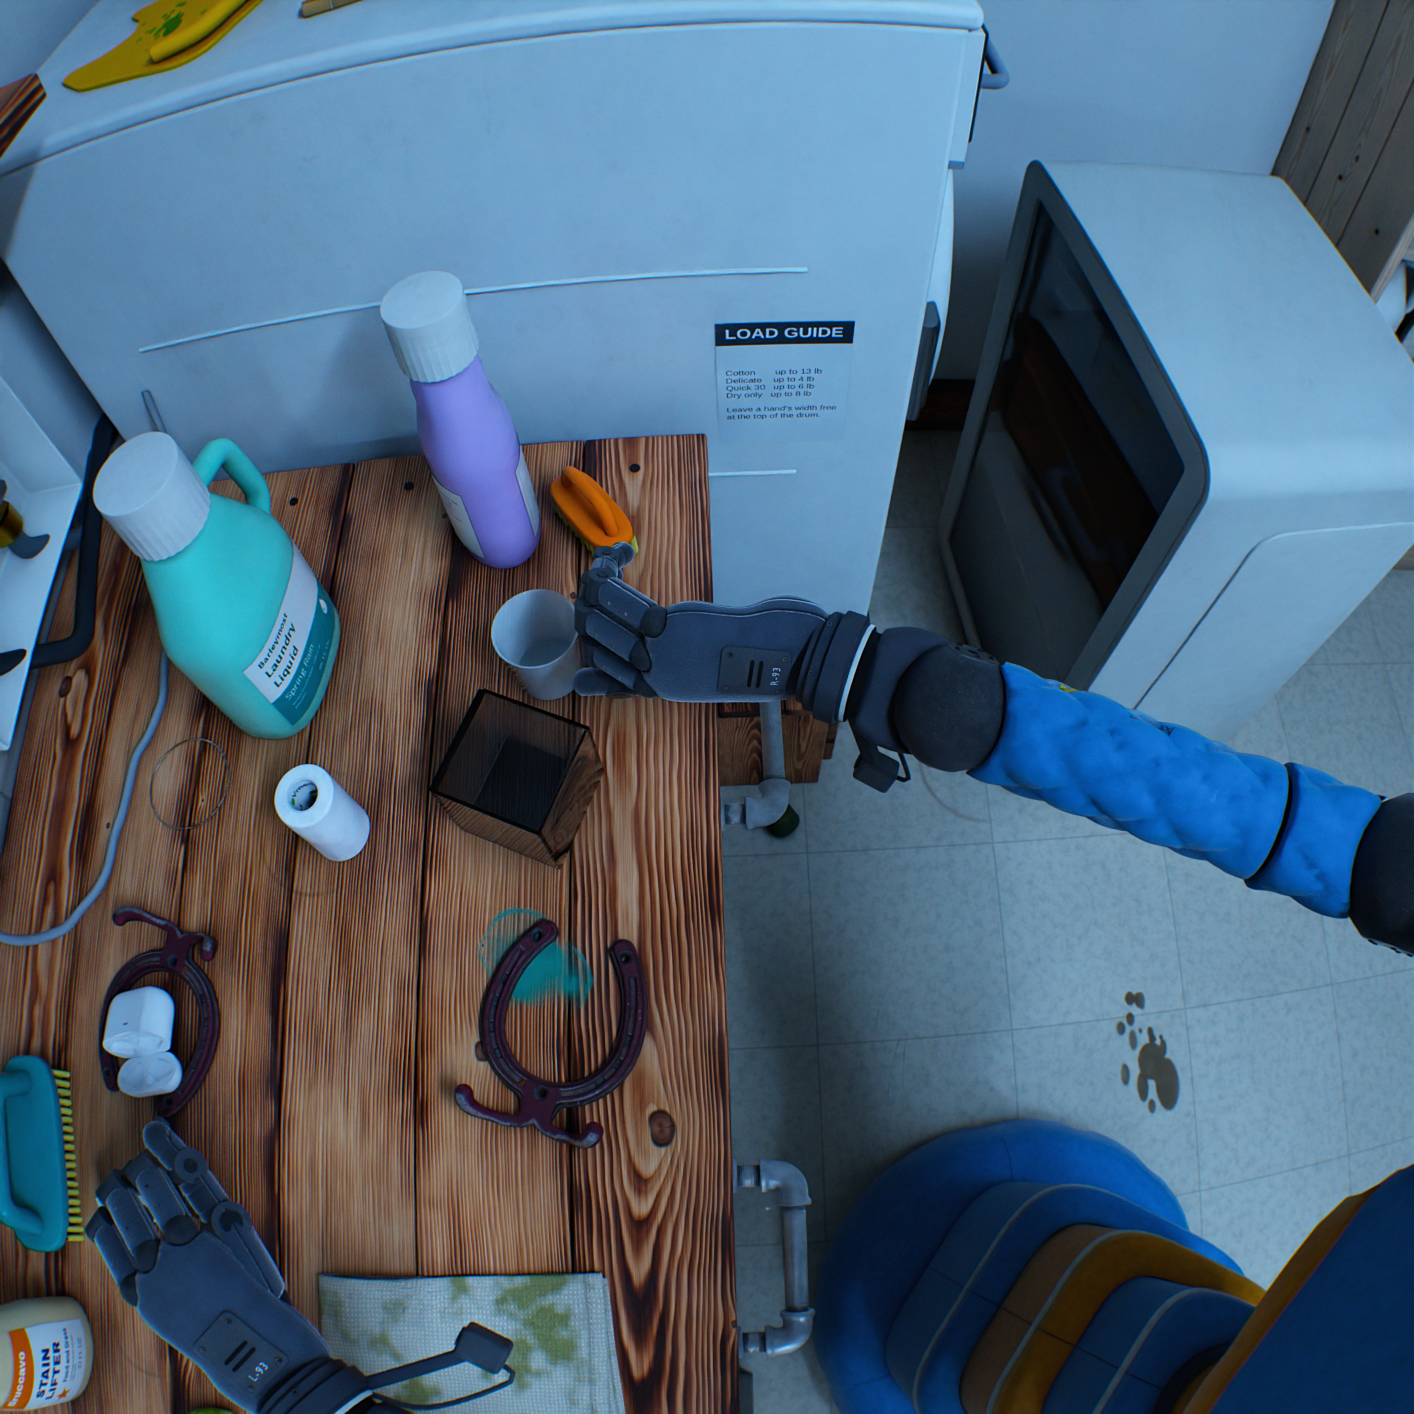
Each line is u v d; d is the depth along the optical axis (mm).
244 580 602
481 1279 563
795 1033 1493
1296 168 1201
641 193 623
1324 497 870
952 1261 1089
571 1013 638
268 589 625
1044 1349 764
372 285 680
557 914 664
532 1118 601
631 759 706
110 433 775
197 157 541
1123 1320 713
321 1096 615
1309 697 1686
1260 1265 1293
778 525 1003
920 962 1529
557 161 592
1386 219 1011
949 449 1917
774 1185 682
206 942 623
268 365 744
